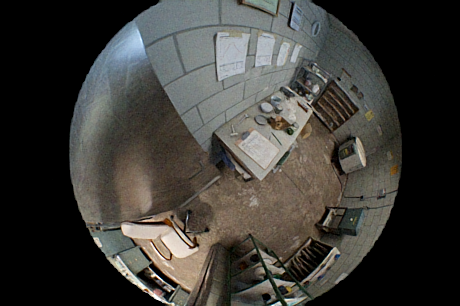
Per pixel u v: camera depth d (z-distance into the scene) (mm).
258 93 845
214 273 427
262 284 212
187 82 331
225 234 1168
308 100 1226
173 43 139
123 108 90
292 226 1193
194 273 708
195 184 856
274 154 746
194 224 1200
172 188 544
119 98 69
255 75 595
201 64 299
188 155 424
